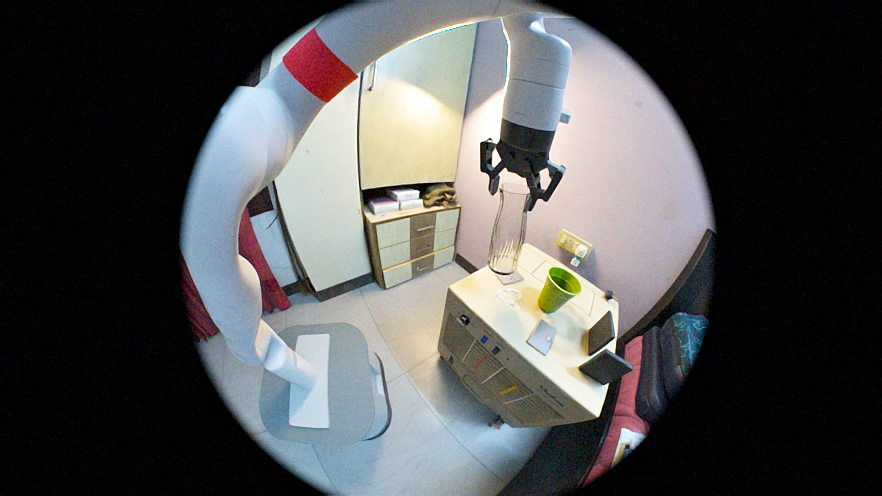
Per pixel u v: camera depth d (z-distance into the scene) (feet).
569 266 2.379
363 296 3.401
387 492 0.628
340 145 1.919
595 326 1.093
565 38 0.779
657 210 1.042
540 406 0.967
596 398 0.646
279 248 2.363
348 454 0.965
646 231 1.242
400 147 2.581
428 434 1.475
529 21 0.166
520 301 1.475
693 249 0.650
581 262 2.189
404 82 1.842
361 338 1.739
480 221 3.711
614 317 1.304
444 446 1.341
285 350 0.819
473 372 1.753
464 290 1.529
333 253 2.785
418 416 1.688
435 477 0.929
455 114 2.788
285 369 0.761
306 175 1.806
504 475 0.922
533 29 0.181
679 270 0.865
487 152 0.744
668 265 1.015
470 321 1.429
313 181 1.931
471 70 2.267
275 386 0.876
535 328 1.200
